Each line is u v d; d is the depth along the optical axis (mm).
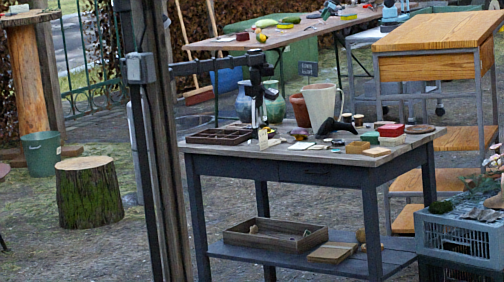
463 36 5433
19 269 5874
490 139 5598
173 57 10425
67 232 6446
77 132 9217
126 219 6585
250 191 6912
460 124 8112
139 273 5620
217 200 6788
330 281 5237
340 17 8366
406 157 4490
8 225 6713
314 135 4708
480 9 10190
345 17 8320
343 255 4613
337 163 4303
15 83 8318
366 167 4263
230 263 5629
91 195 6449
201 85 10821
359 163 4242
